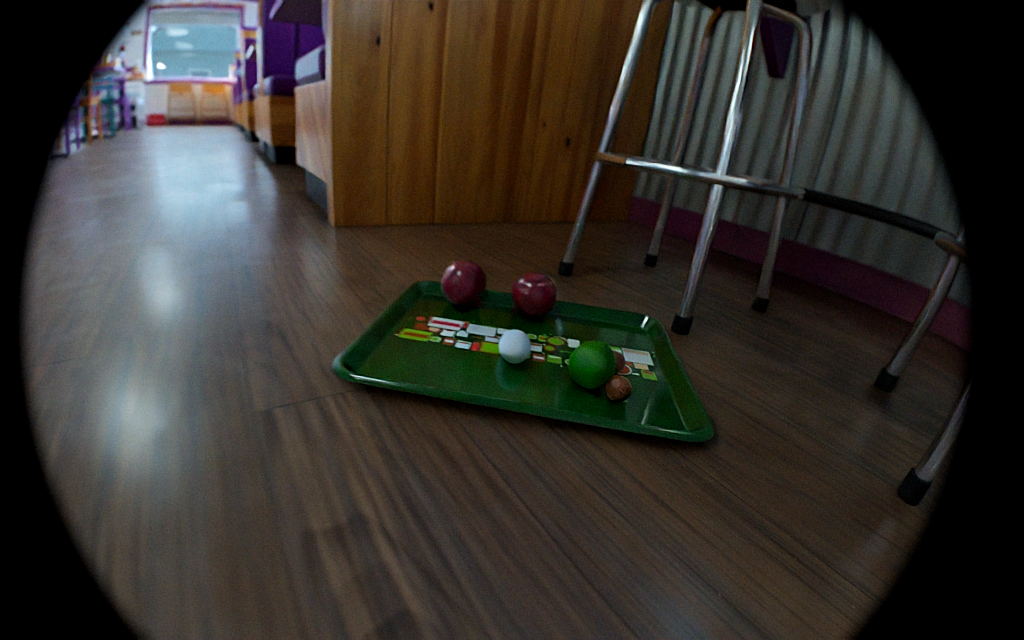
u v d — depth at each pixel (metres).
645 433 0.411
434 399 0.449
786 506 0.354
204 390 0.412
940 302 0.492
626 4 1.240
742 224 1.298
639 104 1.449
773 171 1.183
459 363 0.519
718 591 0.275
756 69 1.163
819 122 1.054
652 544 0.310
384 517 0.308
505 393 0.471
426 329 0.593
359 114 0.982
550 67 1.201
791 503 0.358
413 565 0.275
